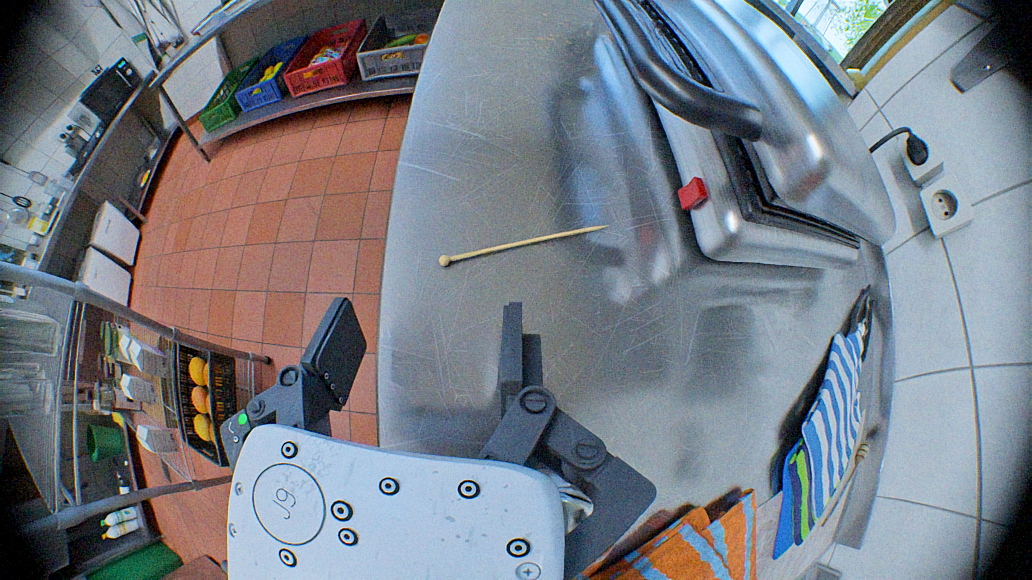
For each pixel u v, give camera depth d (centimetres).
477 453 15.9
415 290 18.1
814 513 11.4
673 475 16.1
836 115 9.6
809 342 19.6
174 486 21.6
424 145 21.0
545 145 21.8
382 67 113.6
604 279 19.3
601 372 17.7
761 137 11.4
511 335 11.6
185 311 93.5
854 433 14.5
